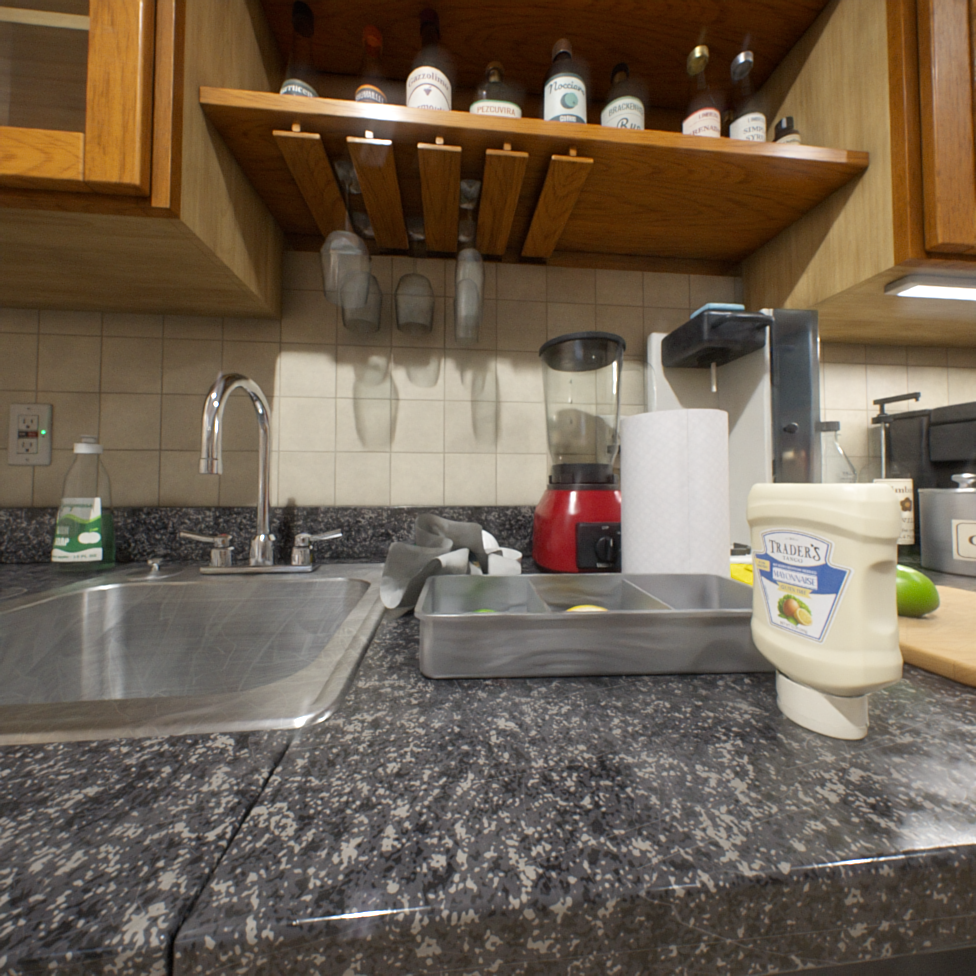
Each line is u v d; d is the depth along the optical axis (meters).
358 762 0.190
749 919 0.135
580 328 0.785
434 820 0.158
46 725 0.213
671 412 0.424
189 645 0.522
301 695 0.246
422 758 0.193
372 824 0.156
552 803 0.166
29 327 0.683
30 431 0.677
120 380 0.695
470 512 0.739
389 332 0.746
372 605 0.429
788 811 0.162
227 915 0.123
